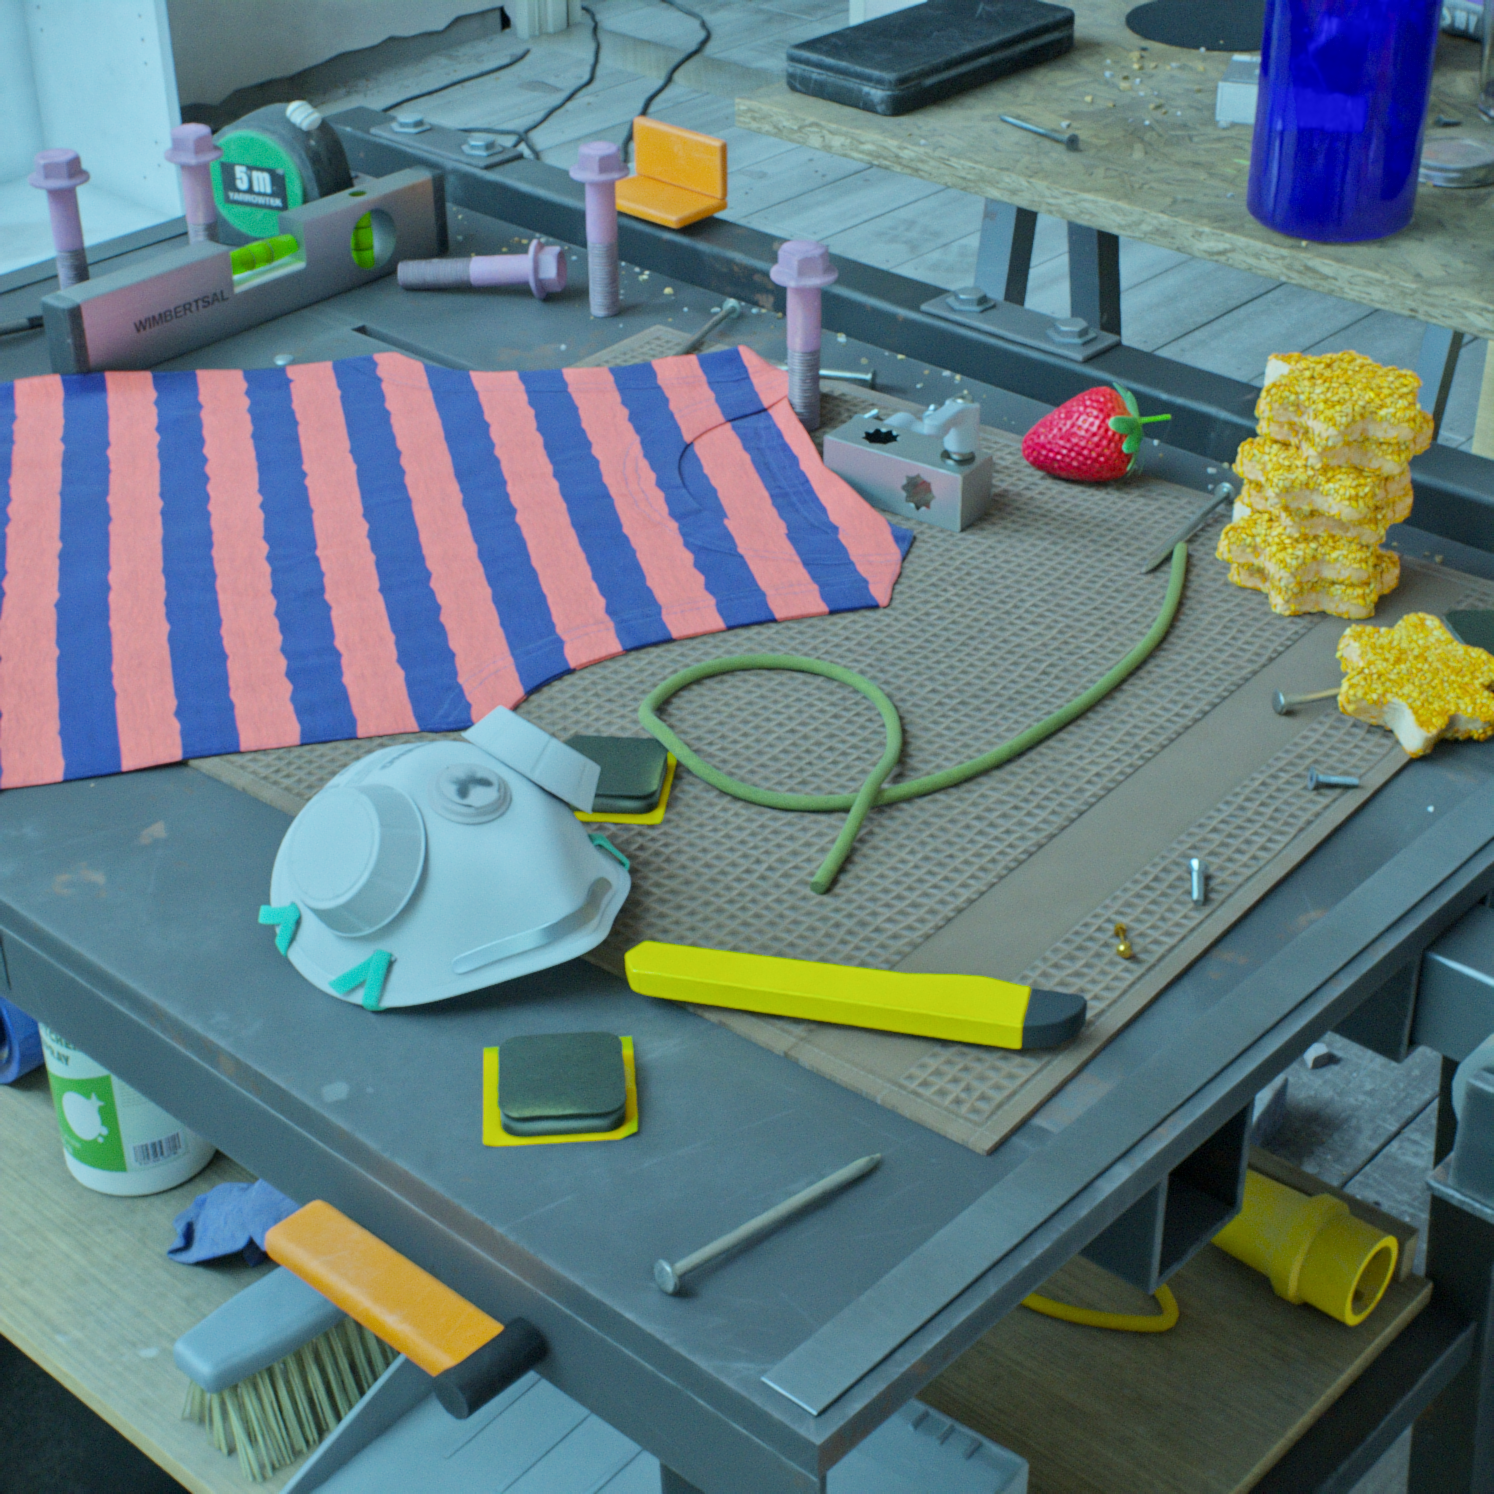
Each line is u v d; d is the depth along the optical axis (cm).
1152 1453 105.4
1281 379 91.6
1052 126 149.3
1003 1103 71.0
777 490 103.9
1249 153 145.0
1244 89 148.7
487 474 105.1
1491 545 99.6
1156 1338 111.0
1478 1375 114.9
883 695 89.1
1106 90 155.1
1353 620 94.6
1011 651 92.8
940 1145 69.9
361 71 413.8
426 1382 107.5
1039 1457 105.3
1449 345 225.5
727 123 391.7
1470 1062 66.6
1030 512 102.4
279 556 98.9
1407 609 95.3
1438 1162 111.1
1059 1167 68.9
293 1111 72.3
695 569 97.8
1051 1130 70.4
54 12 352.4
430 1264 70.4
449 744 77.3
